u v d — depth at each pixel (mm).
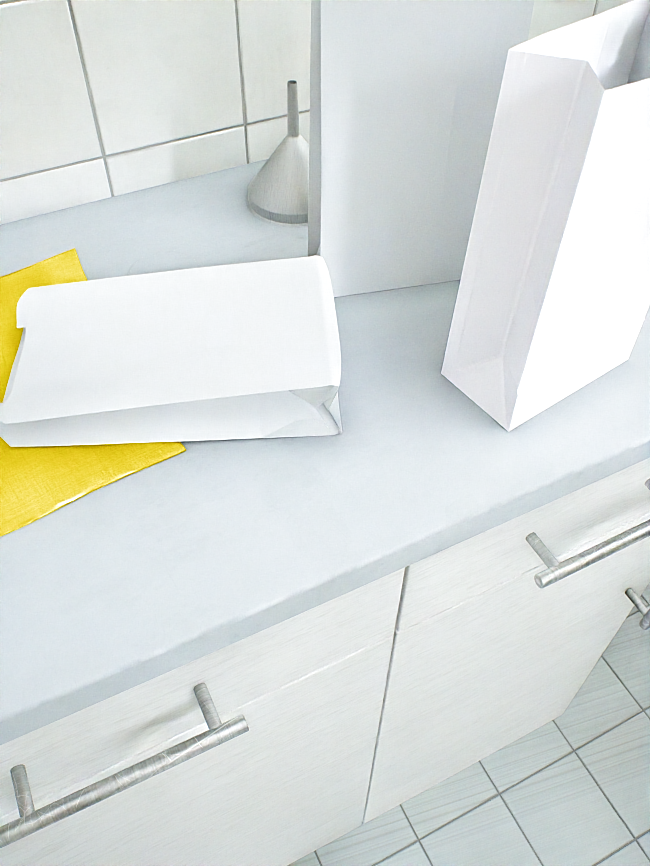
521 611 737
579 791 1205
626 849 1148
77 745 505
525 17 510
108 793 475
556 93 408
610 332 551
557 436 550
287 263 606
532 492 519
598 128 378
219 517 501
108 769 555
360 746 807
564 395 573
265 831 873
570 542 665
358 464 532
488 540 579
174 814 689
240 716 507
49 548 485
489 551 595
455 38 510
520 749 1250
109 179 765
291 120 695
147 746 557
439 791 1206
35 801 539
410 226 618
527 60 400
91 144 730
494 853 1145
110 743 525
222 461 533
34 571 473
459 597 634
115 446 541
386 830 1167
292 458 535
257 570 474
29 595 462
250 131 797
